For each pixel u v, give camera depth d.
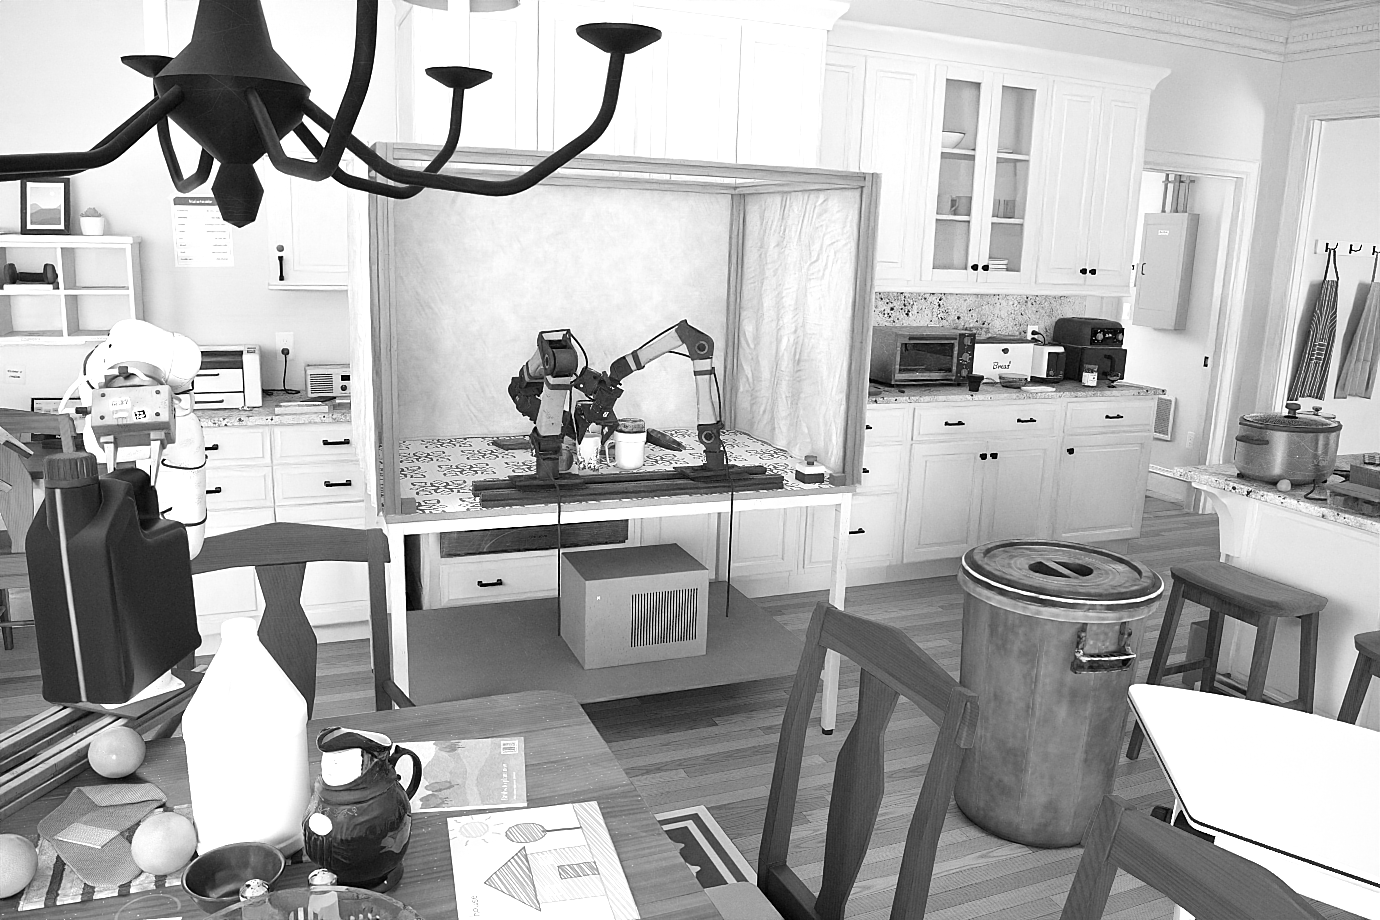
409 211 3.458
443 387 3.622
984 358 5.098
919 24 4.944
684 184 3.752
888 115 4.592
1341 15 5.451
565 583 3.424
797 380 3.534
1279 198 6.002
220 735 1.246
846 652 1.666
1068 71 4.921
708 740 3.295
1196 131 5.763
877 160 4.618
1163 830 1.074
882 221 4.694
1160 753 1.746
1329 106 5.650
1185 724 1.847
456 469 3.201
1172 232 6.631
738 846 2.716
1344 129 6.232
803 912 1.691
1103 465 5.165
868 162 4.601
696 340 2.965
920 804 1.442
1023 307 5.517
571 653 3.371
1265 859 1.580
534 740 1.679
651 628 3.304
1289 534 3.196
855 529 4.655
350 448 3.754
